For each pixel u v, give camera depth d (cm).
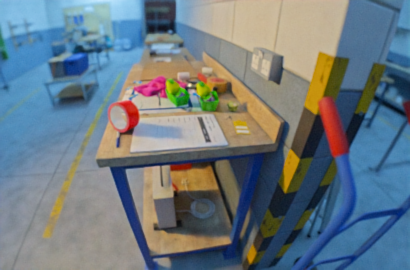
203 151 61.4
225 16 106.1
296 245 124.5
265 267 111.1
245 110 84.8
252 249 96.4
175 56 222.6
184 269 111.6
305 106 51.9
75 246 117.0
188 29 241.4
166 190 99.3
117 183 65.6
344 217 32.8
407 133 265.4
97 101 309.6
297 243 125.7
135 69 136.2
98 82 391.4
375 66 42.8
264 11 65.8
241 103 90.0
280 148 67.5
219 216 122.1
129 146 61.1
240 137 67.3
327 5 38.3
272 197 74.4
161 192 98.1
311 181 66.0
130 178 173.0
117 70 467.3
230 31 101.6
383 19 36.0
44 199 145.8
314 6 42.3
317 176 65.1
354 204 31.5
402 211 44.9
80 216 136.8
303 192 68.9
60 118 261.2
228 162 128.8
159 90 93.9
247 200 85.1
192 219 119.7
